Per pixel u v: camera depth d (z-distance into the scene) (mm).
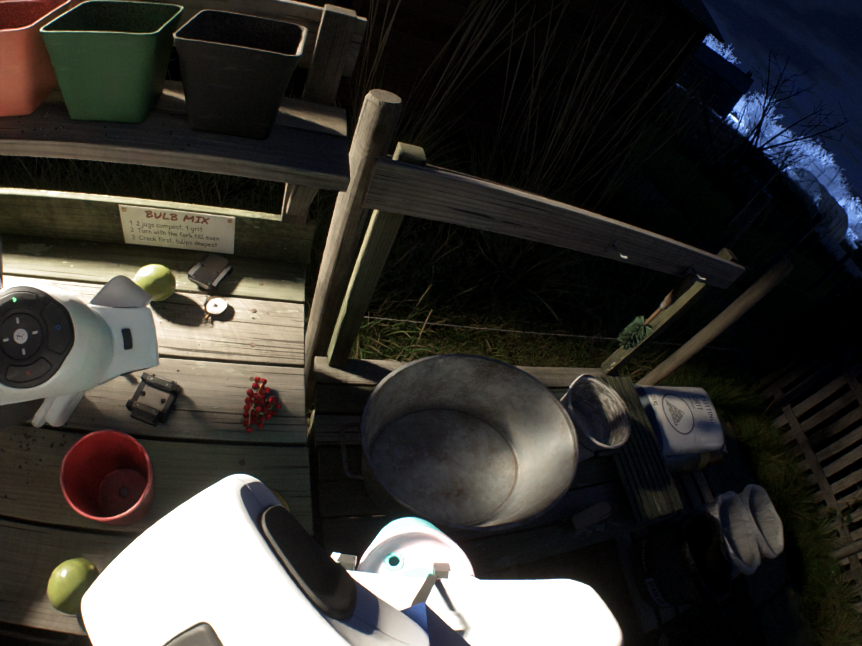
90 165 1715
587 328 2349
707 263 961
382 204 663
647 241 850
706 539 1273
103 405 476
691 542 1312
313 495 1285
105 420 466
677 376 2392
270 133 444
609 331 2341
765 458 2202
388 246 767
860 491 1718
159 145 364
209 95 365
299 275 761
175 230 652
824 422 2642
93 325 269
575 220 765
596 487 1104
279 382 611
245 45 421
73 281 569
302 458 551
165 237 658
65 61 281
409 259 2168
